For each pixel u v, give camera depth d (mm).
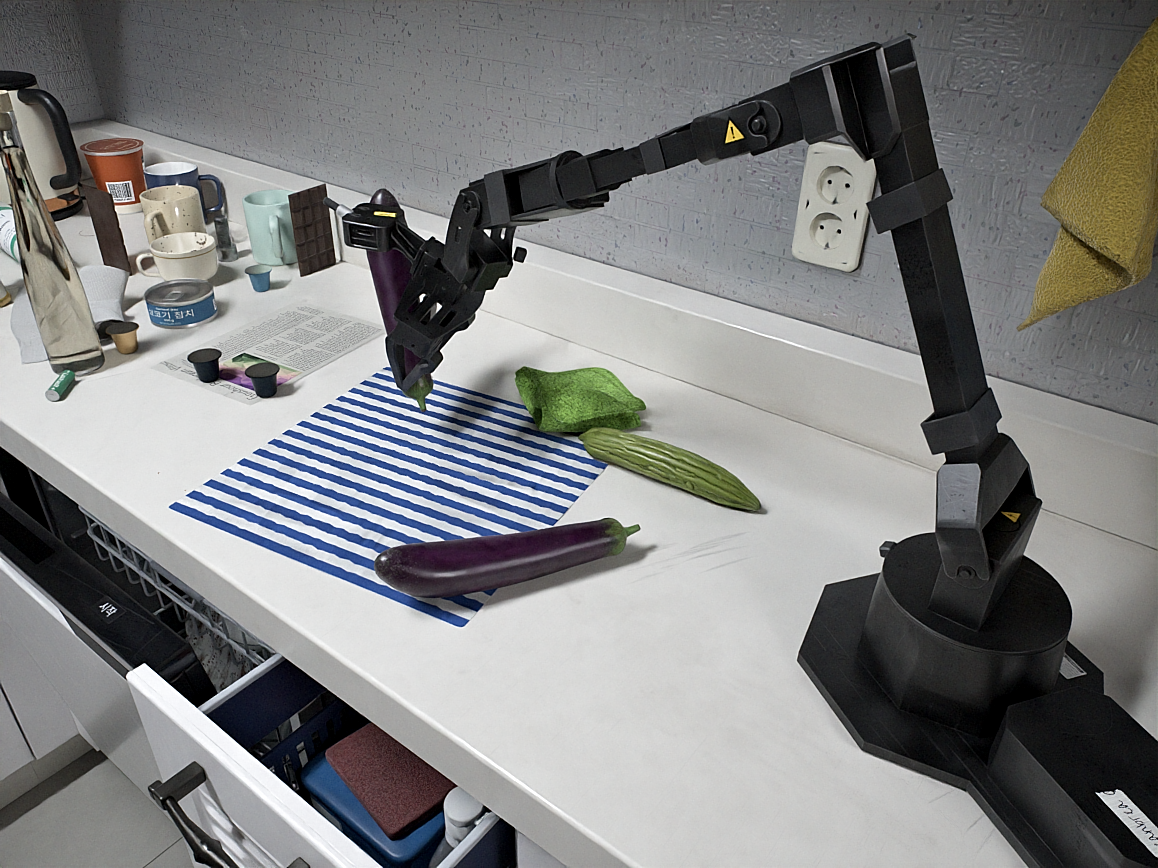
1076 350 811
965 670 570
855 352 905
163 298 1128
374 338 1116
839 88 492
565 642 672
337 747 847
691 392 1012
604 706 620
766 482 860
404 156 1251
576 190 667
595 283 1053
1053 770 515
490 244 788
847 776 575
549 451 899
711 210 984
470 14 1076
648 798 558
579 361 1073
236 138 1483
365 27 1194
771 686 639
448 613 696
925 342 540
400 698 624
